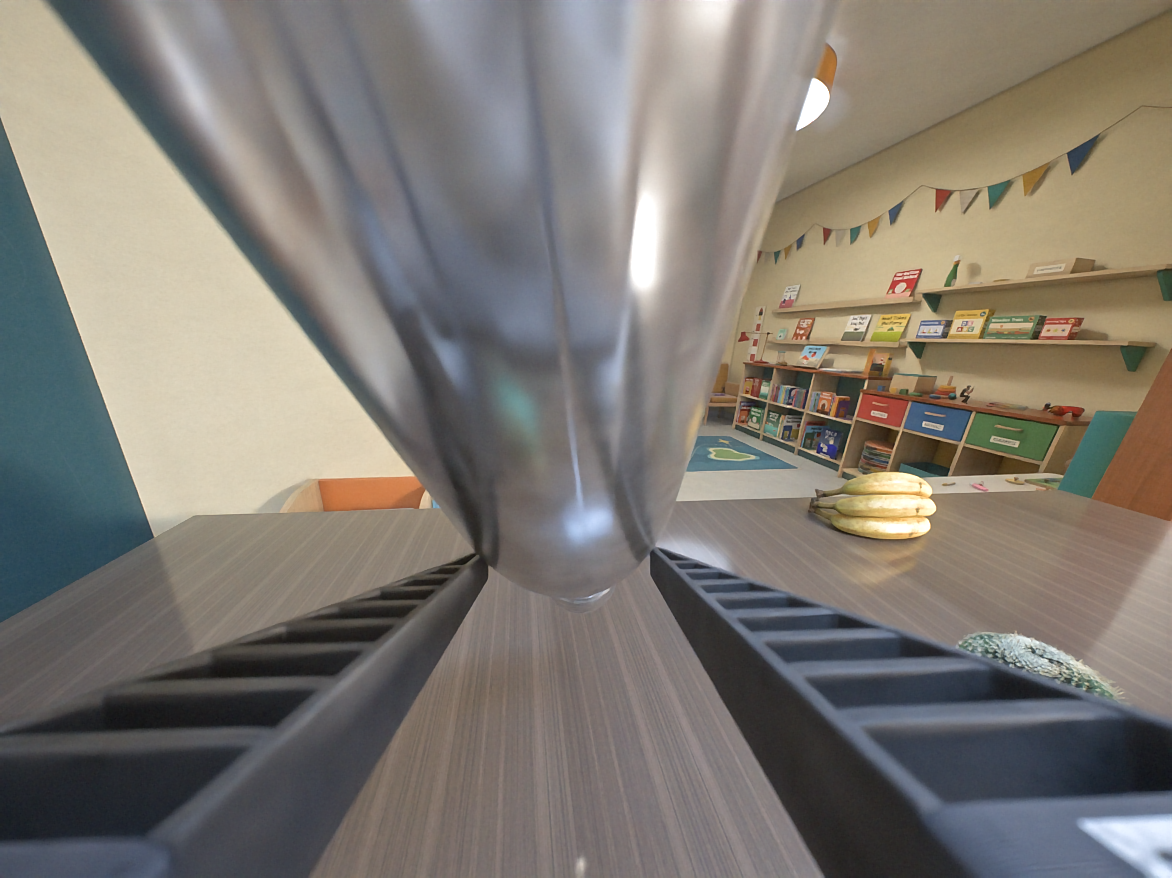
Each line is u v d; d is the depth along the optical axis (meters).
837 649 0.060
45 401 0.698
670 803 0.225
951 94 2.520
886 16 1.961
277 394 1.006
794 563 0.484
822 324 3.910
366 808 0.216
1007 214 2.456
